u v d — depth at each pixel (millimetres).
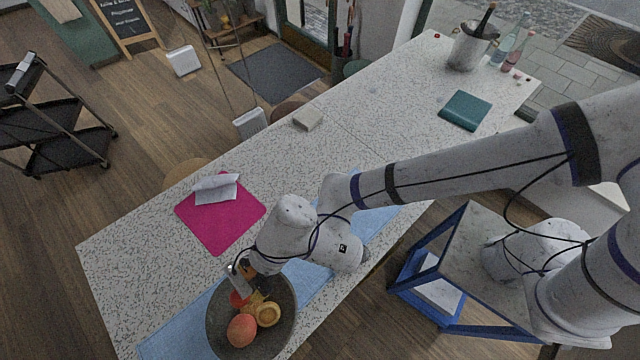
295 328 736
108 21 2648
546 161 345
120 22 2703
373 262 842
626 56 3182
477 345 1475
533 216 1933
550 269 670
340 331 1507
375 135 1150
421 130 1171
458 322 1539
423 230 1860
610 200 1491
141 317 744
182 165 1356
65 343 1446
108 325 731
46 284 1617
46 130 1771
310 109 1190
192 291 785
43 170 1973
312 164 1057
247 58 2994
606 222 1598
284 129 1162
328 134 1149
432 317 1433
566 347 1301
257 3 3121
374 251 862
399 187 486
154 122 2414
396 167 512
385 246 872
